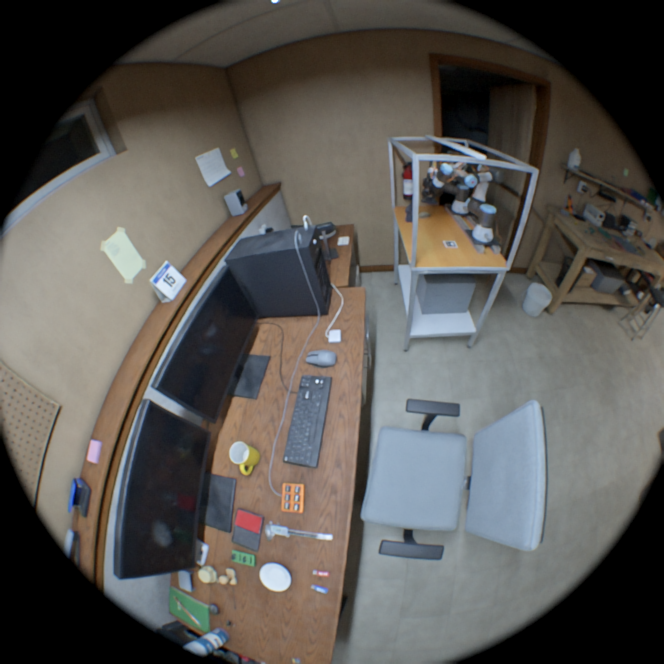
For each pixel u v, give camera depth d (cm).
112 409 51.4
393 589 74.9
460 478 78.7
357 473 127.2
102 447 42.5
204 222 110.8
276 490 66.2
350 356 95.9
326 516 58.9
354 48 75.6
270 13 32.4
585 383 118.3
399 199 174.7
